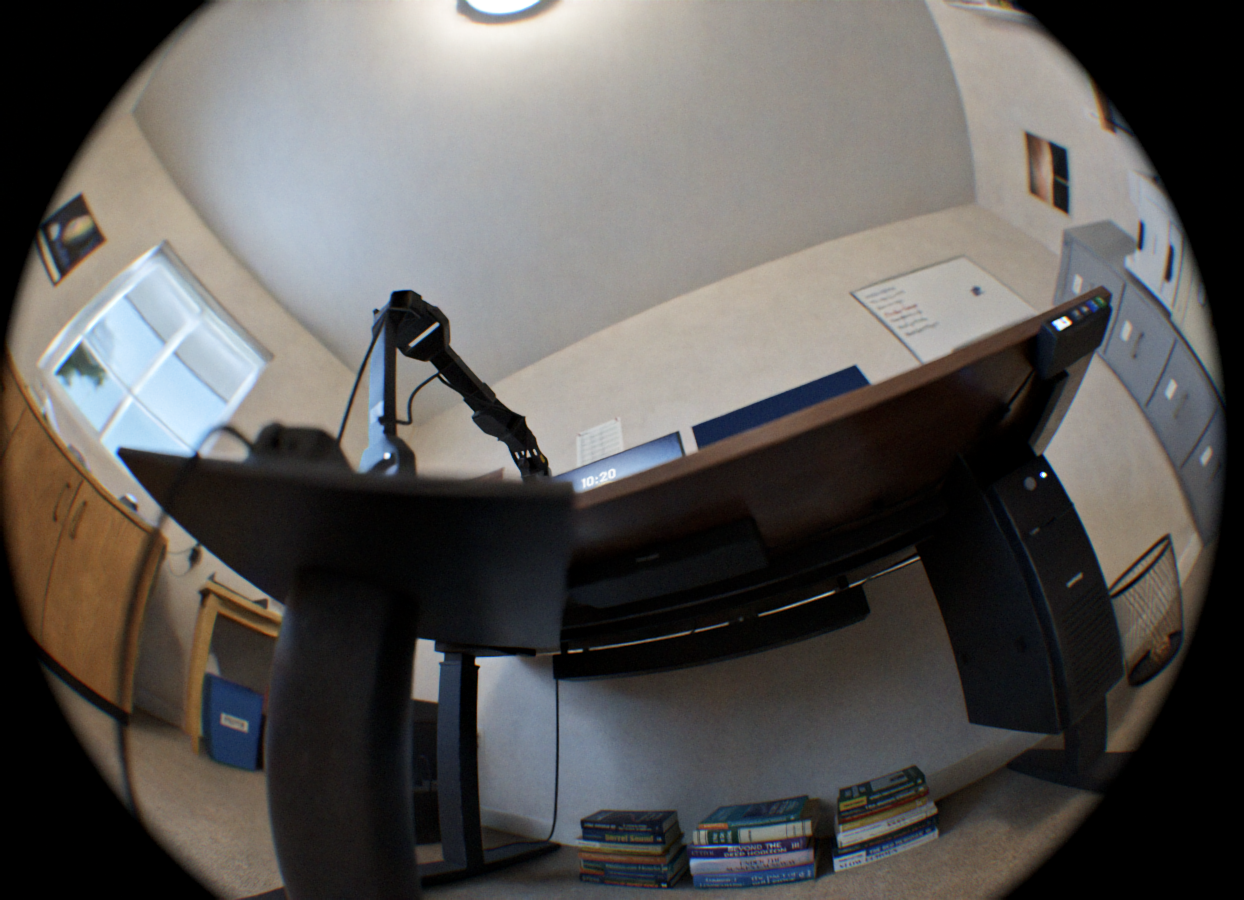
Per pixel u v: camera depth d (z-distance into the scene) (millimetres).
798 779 576
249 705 656
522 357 2274
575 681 947
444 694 698
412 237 1590
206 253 1121
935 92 809
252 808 264
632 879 388
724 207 1607
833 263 1601
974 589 372
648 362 1784
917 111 963
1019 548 259
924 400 299
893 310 1241
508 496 183
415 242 1615
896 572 779
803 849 317
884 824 286
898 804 305
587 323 2126
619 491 387
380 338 470
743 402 1374
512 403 2153
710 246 1782
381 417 409
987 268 1073
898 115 1026
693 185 1519
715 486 381
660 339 1854
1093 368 570
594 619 637
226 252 1270
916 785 307
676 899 300
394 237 1568
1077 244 439
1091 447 512
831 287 1508
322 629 224
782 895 232
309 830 97
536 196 1526
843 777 524
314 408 1834
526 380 2237
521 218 1608
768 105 1152
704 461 359
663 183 1511
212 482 160
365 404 2239
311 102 837
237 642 934
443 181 1392
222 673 782
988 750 334
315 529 206
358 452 2069
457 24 747
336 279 1672
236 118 671
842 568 578
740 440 353
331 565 254
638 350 1882
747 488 390
